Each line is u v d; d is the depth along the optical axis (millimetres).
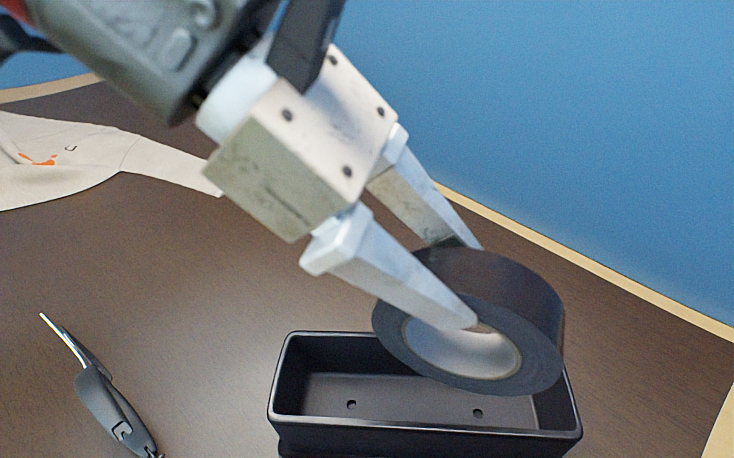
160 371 534
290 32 160
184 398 507
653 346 528
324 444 424
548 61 520
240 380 519
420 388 488
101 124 1007
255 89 175
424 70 668
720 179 464
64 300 625
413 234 690
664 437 455
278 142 168
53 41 169
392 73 723
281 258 665
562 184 600
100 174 836
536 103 561
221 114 179
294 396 460
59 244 713
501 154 648
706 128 447
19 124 1000
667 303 573
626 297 581
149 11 149
